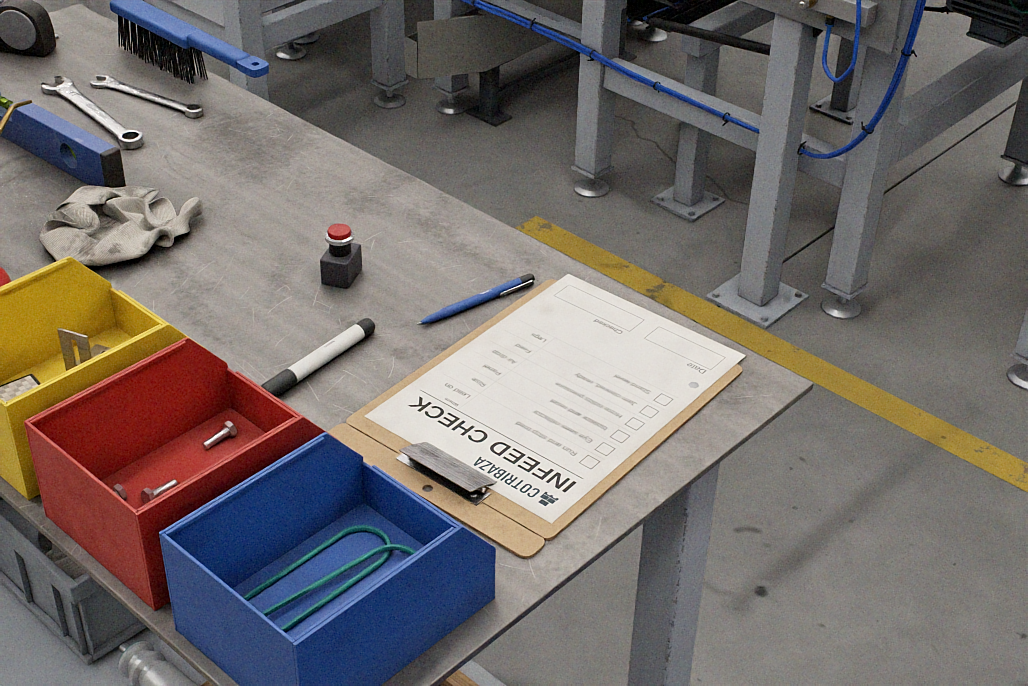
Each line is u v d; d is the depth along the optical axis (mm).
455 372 1339
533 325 1401
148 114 1741
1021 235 3152
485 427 1277
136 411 1205
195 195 1592
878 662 2176
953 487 2493
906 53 2461
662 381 1333
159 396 1218
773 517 2425
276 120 1734
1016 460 2551
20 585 1929
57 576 1779
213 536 1070
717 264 3040
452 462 1231
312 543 1153
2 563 1943
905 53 2459
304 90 3647
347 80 3696
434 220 1558
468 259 1498
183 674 1772
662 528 1411
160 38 1813
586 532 1178
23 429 1161
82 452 1180
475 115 3542
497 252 1510
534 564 1148
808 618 2245
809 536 2390
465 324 1406
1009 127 3551
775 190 2747
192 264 1482
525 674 2146
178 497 1066
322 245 1515
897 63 2565
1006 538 2394
